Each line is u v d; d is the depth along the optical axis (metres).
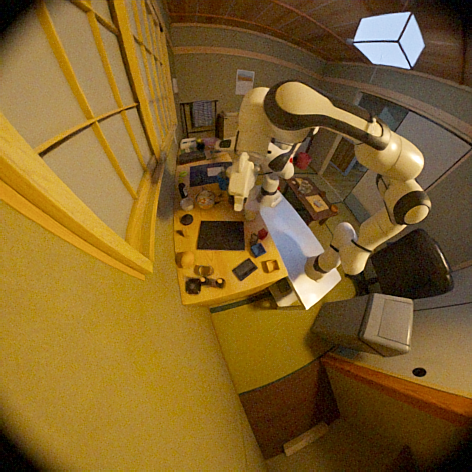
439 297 0.403
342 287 1.234
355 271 0.401
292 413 0.524
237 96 1.506
